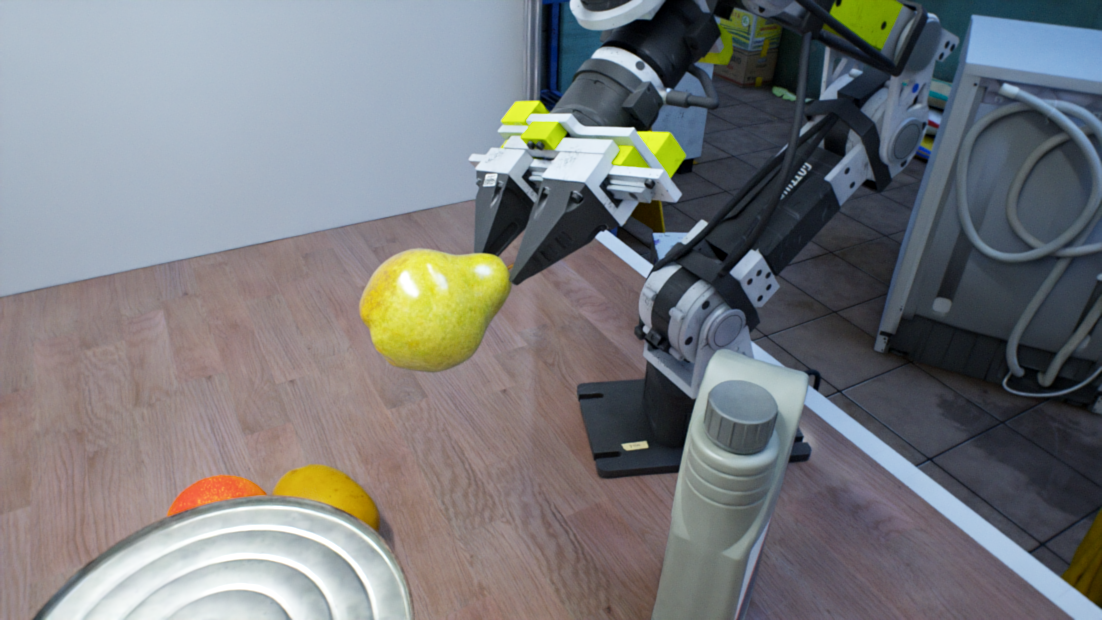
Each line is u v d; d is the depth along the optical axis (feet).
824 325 7.857
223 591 1.050
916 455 6.260
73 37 2.728
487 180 1.661
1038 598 1.964
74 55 2.756
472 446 2.386
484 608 1.898
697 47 1.621
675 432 2.321
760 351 2.876
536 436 2.433
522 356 2.792
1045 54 6.211
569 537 2.094
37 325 2.871
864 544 2.100
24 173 2.859
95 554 2.000
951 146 6.262
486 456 2.351
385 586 1.064
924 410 6.748
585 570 2.003
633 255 3.484
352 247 3.454
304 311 3.003
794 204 2.106
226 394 2.564
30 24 2.647
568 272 3.318
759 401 1.455
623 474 2.285
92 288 3.102
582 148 1.462
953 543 2.111
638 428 2.429
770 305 8.158
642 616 1.891
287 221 3.476
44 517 2.098
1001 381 7.060
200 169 3.173
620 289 3.210
